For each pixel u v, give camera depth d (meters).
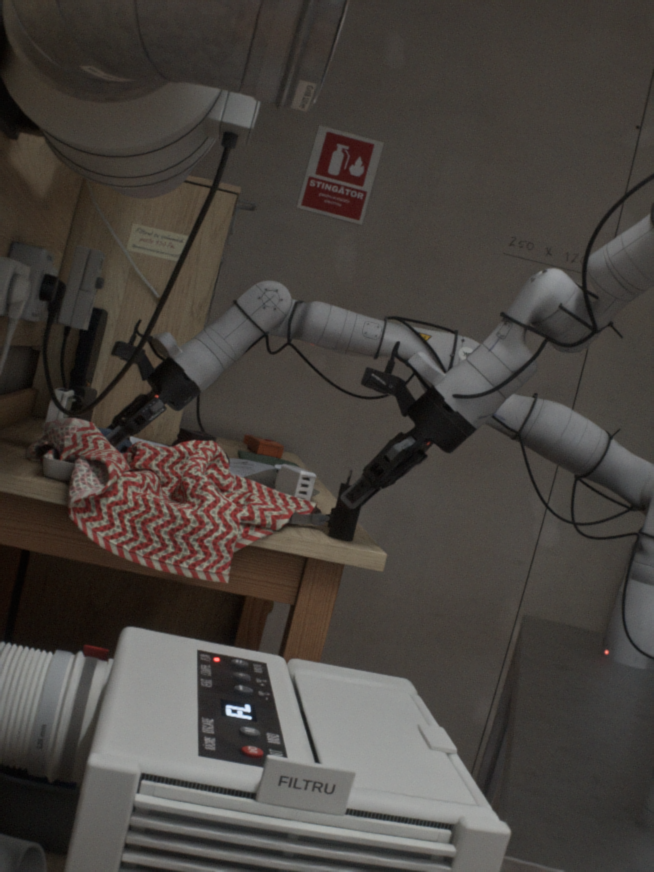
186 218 1.856
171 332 1.871
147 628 1.876
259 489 1.357
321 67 0.654
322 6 0.628
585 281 1.086
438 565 2.440
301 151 2.314
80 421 1.293
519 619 2.477
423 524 2.426
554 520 2.466
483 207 2.378
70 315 1.579
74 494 1.148
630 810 0.992
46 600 1.848
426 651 2.455
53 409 1.388
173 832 0.779
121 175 1.066
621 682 1.540
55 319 1.583
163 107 0.868
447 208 2.367
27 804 1.568
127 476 1.197
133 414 1.513
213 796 0.778
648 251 1.106
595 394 2.451
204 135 1.054
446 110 2.347
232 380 2.341
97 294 1.848
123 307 1.856
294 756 0.861
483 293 2.396
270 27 0.635
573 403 2.451
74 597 1.854
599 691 1.456
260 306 1.576
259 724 0.919
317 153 2.317
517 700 1.318
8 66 0.863
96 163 1.006
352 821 0.794
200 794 0.777
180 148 1.010
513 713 1.297
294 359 2.354
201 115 0.912
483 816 0.820
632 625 1.669
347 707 1.037
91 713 0.972
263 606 1.851
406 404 1.244
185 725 0.874
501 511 2.447
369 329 1.621
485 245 2.386
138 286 1.856
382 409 2.390
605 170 2.407
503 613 2.471
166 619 1.879
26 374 1.854
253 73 0.666
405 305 2.375
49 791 1.565
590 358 2.442
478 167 2.368
